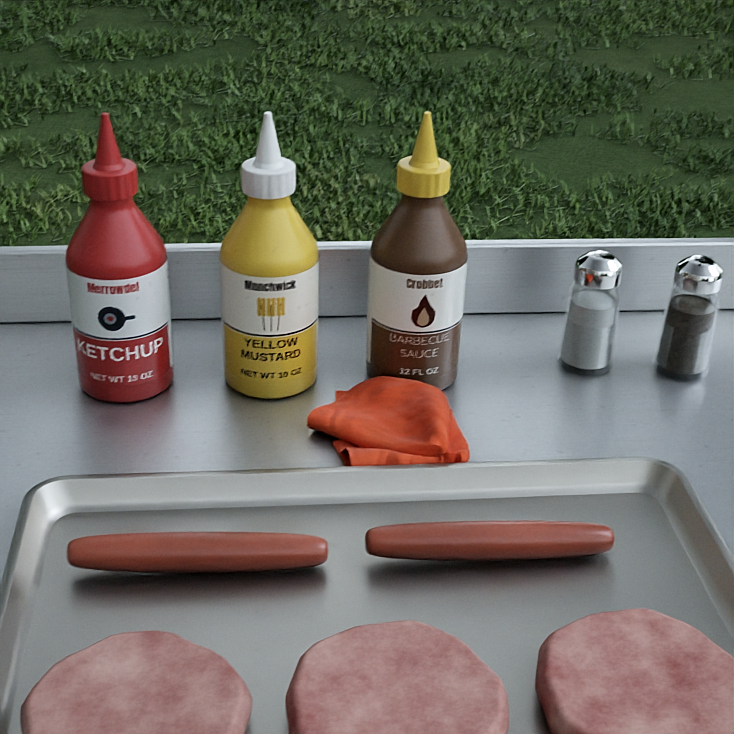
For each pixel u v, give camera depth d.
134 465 0.690
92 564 0.587
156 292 0.723
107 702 0.497
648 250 0.865
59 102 4.183
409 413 0.724
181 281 0.839
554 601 0.592
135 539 0.590
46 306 0.838
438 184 0.709
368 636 0.537
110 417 0.735
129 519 0.641
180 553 0.588
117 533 0.630
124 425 0.728
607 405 0.768
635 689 0.514
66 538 0.624
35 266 0.821
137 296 0.712
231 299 0.730
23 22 5.229
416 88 4.496
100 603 0.580
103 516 0.642
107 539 0.589
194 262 0.832
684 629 0.547
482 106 4.353
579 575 0.611
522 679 0.543
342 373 0.794
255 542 0.595
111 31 5.112
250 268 0.710
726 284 0.888
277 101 4.317
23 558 0.590
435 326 0.743
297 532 0.636
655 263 0.872
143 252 0.707
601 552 0.618
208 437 0.719
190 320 0.856
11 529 0.632
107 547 0.586
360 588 0.597
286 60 4.798
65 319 0.845
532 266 0.862
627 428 0.744
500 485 0.673
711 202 3.551
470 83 4.643
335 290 0.856
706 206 3.485
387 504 0.661
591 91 4.525
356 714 0.496
